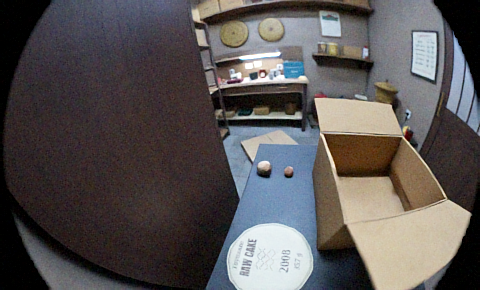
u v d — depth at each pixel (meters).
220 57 2.311
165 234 0.228
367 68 1.586
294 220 0.295
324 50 1.596
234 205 0.610
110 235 0.118
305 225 0.277
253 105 2.767
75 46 0.057
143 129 0.195
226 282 0.196
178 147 0.280
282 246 0.230
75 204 0.079
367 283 0.111
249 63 2.257
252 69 2.312
